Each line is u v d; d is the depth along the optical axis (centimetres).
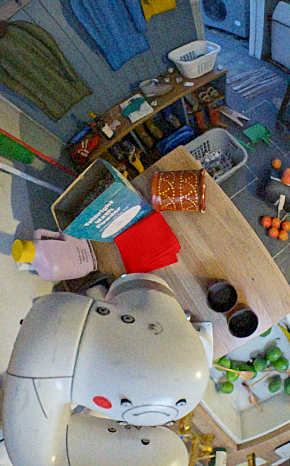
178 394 5.7
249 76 151.8
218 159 142.4
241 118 143.2
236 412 48.2
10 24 36.6
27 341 6.3
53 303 8.5
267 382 50.7
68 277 47.1
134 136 138.3
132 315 9.5
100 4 51.6
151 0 60.3
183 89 118.7
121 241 57.2
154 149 167.9
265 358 52.6
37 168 82.8
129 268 54.7
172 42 103.0
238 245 47.5
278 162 121.5
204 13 164.7
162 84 117.6
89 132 138.4
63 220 42.9
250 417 41.4
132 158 152.0
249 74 152.3
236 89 153.6
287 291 40.0
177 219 54.5
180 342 8.0
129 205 46.9
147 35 90.4
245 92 149.7
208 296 45.5
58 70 80.8
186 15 81.4
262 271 43.8
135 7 59.7
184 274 50.6
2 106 73.9
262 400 47.7
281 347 53.8
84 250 55.8
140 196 49.7
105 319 8.5
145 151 162.3
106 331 7.7
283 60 129.5
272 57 140.1
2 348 23.4
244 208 132.3
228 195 138.3
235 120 143.9
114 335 7.6
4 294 33.1
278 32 98.5
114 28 70.5
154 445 5.0
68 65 76.8
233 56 165.0
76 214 49.3
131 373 6.1
